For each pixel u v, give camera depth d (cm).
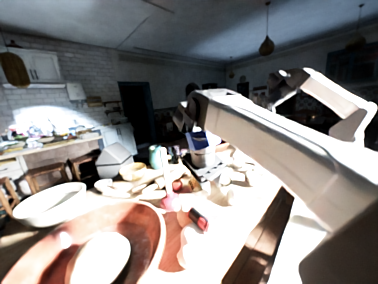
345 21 395.2
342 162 10.7
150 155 105.5
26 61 274.3
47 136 220.9
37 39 302.9
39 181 204.7
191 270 40.8
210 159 33.6
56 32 296.8
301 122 260.8
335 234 10.2
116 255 40.4
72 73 347.4
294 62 567.3
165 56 507.7
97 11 248.9
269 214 136.8
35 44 301.7
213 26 343.1
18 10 227.0
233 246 46.9
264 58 634.9
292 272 43.6
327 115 490.9
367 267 9.0
